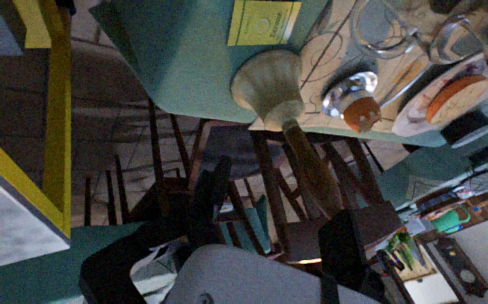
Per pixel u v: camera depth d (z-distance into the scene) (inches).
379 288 5.59
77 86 42.49
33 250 16.76
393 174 58.53
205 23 8.51
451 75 16.11
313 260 22.20
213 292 3.47
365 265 5.66
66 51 26.94
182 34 8.60
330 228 7.02
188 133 61.56
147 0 10.42
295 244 21.44
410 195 55.78
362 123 14.08
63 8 30.59
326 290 4.13
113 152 58.40
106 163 60.73
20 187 12.94
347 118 13.24
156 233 4.42
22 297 28.60
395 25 11.37
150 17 10.16
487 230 185.73
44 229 15.07
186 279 3.55
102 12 13.75
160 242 4.43
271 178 23.62
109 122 50.88
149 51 10.11
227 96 11.61
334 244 6.60
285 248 21.17
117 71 42.61
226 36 9.15
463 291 194.61
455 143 23.81
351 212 6.76
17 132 46.00
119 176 56.23
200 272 3.60
